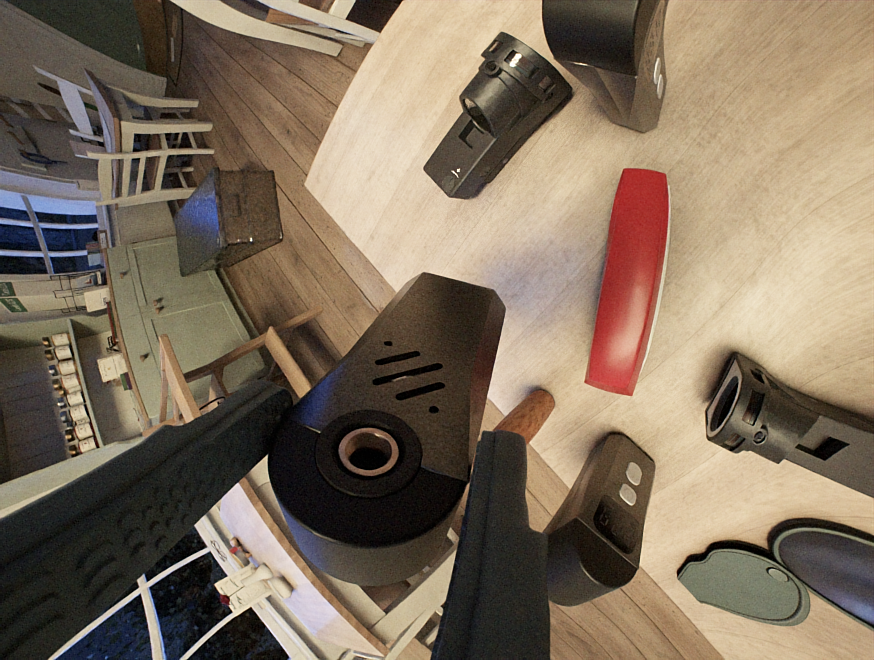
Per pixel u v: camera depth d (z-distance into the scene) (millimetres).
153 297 1740
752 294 181
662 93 171
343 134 352
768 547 190
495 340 151
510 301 287
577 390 270
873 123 133
